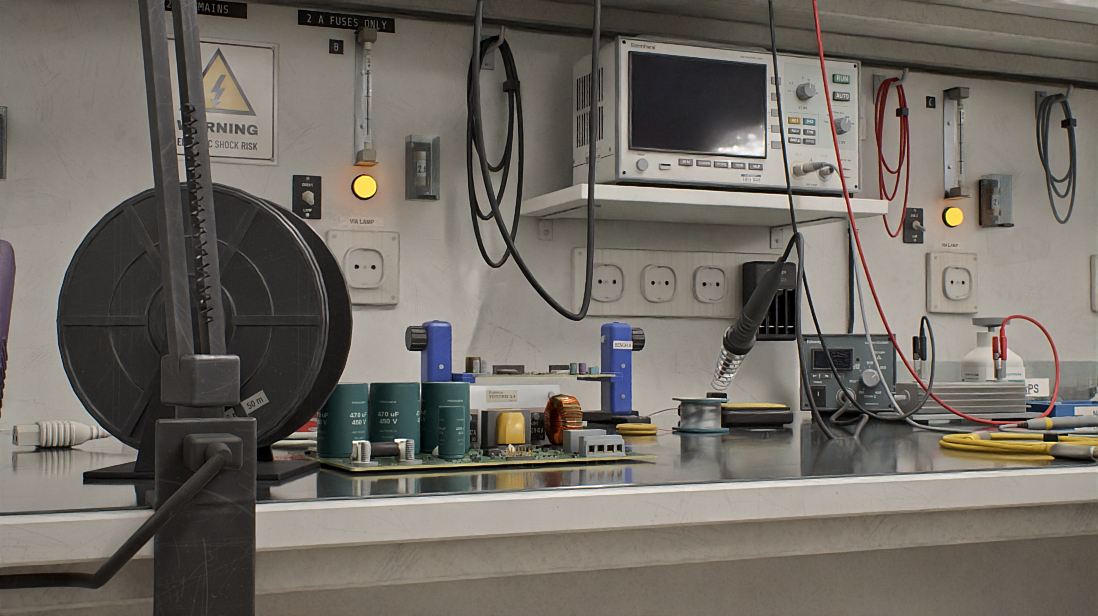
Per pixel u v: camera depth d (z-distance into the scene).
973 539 0.854
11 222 1.269
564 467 0.821
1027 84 1.780
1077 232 1.807
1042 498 0.819
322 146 1.392
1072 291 1.800
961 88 1.694
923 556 1.766
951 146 1.724
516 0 1.506
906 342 1.686
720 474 0.776
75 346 0.768
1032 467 0.832
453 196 1.449
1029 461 0.869
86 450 0.961
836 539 0.811
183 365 0.625
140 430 0.762
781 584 1.676
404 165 1.428
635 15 1.566
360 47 1.411
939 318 1.708
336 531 0.642
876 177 1.676
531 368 1.479
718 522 0.728
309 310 0.755
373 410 0.873
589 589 1.569
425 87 1.440
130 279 0.766
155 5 0.624
